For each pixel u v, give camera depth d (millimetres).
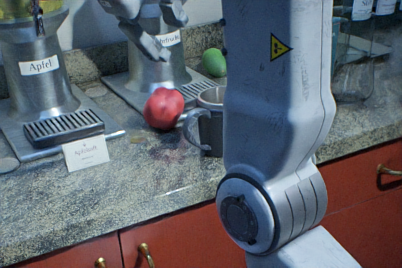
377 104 1063
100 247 862
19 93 1065
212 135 897
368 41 1342
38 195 861
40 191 871
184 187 850
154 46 654
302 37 337
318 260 431
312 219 438
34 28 964
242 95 390
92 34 1279
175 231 918
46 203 838
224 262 1024
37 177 911
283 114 364
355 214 1132
